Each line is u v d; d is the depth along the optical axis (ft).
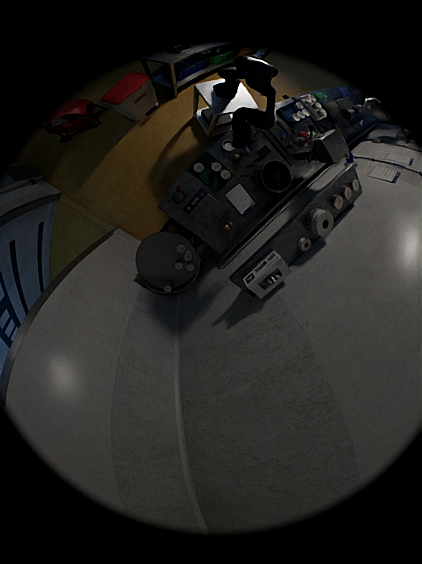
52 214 3.089
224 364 2.316
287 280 2.177
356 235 1.395
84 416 0.967
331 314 1.397
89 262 3.114
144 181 4.161
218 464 1.103
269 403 1.396
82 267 2.822
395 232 0.801
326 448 0.521
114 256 4.122
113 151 2.796
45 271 4.433
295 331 1.692
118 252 4.393
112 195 4.095
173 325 4.303
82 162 2.434
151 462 1.042
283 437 0.962
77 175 2.729
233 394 1.851
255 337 2.144
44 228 2.971
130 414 1.668
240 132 1.137
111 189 3.908
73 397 1.054
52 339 1.323
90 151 2.268
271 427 1.155
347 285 1.348
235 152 2.273
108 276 3.475
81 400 1.145
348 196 1.365
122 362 2.370
